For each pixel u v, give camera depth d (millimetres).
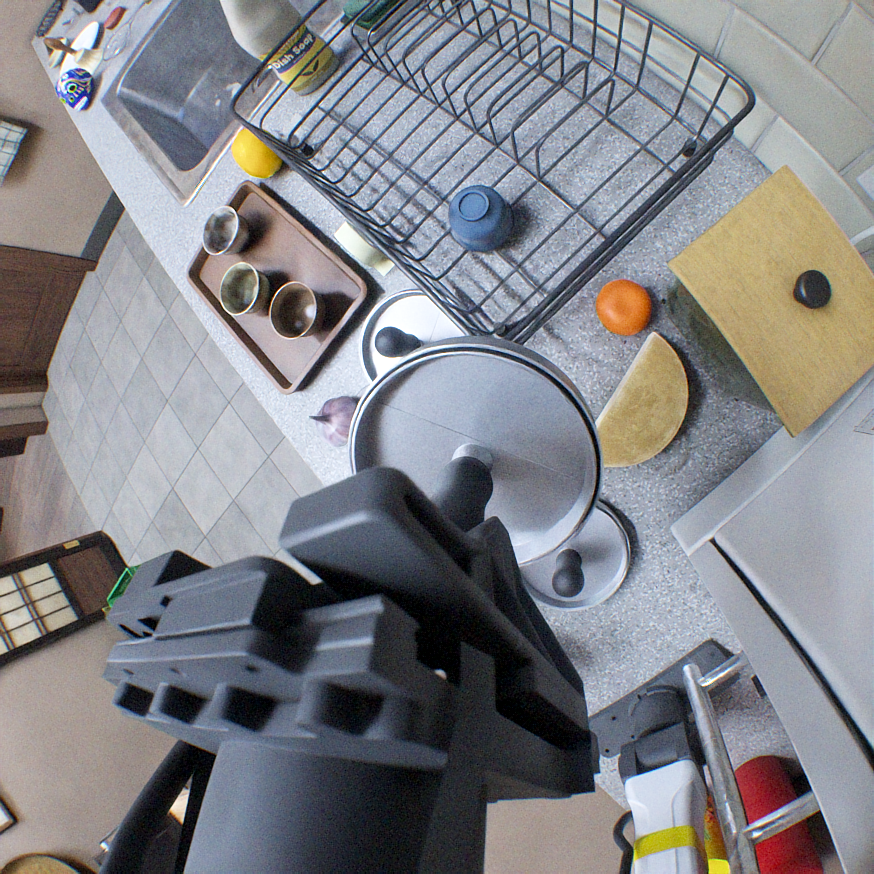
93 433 2106
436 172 405
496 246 393
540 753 71
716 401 364
